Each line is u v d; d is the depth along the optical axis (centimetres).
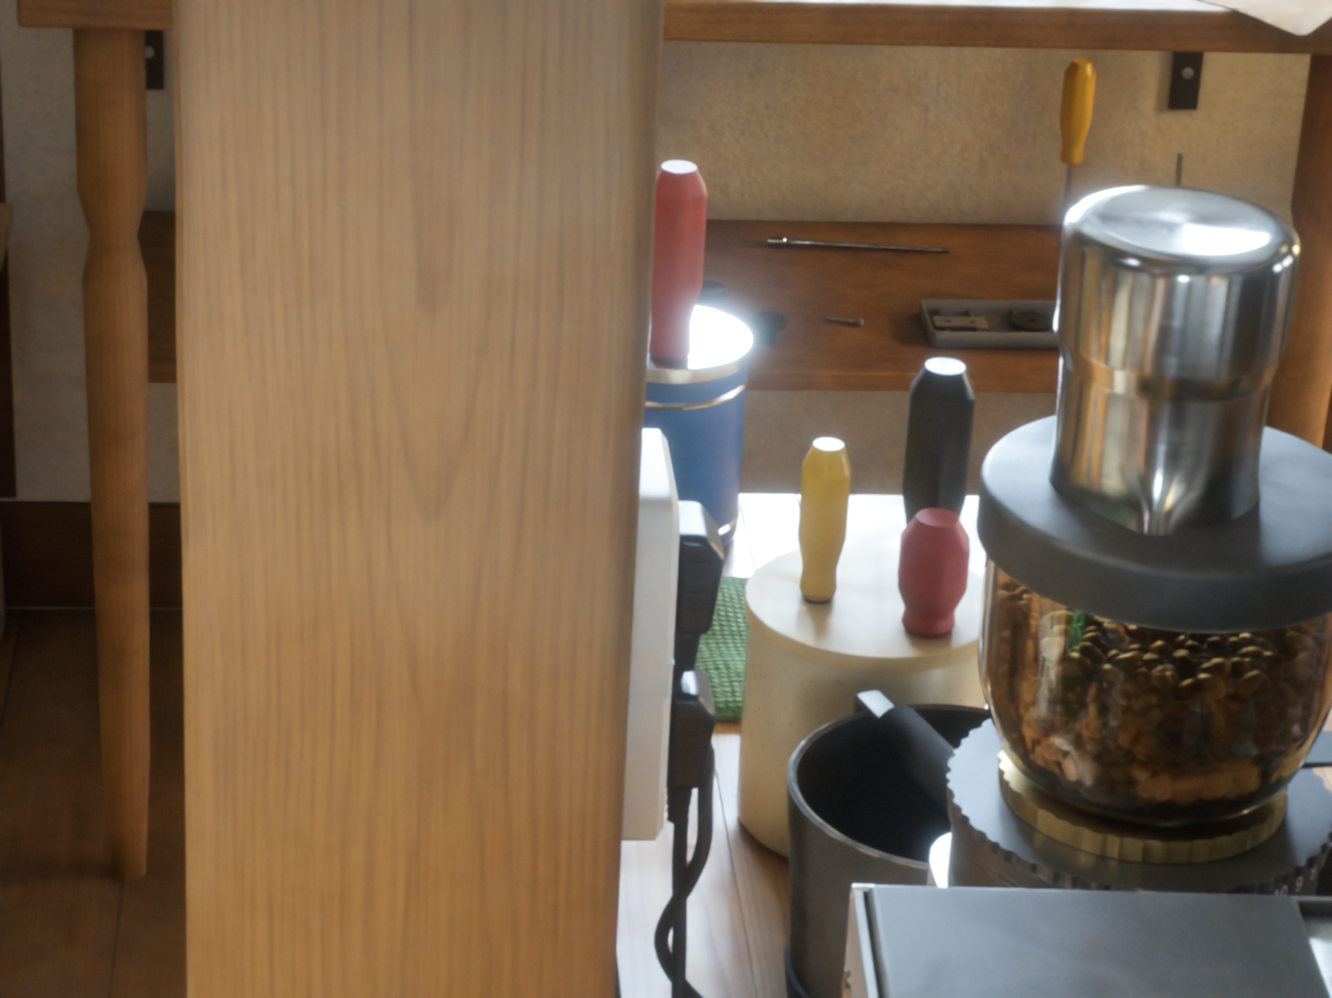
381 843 131.6
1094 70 339.8
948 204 358.8
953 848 116.0
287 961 133.6
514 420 124.7
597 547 127.1
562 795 131.4
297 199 120.4
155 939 313.0
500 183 120.8
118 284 294.9
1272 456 113.0
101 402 299.8
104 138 288.8
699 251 177.6
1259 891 110.8
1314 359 307.1
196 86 118.4
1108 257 104.8
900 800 151.0
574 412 124.7
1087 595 106.5
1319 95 297.3
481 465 125.3
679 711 137.8
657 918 152.7
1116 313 105.2
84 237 352.7
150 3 281.0
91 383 299.7
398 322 122.7
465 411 124.4
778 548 187.2
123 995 304.6
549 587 127.6
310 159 119.9
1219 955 88.6
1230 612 105.7
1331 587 107.2
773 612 154.7
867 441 369.9
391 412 124.2
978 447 371.3
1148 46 289.6
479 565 127.0
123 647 310.2
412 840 131.7
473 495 125.8
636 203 121.6
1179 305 104.3
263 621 127.2
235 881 131.8
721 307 335.3
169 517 366.9
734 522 186.5
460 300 122.5
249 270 121.4
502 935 133.9
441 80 119.0
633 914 152.9
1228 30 289.6
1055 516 108.1
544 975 134.9
